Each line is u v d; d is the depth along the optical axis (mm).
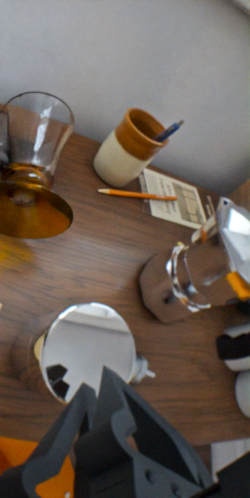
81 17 320
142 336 216
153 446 55
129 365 135
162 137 286
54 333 146
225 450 471
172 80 335
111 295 246
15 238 272
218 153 386
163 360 197
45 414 153
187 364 194
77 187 344
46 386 123
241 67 279
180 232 330
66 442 74
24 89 426
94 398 103
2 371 176
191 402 163
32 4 327
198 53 294
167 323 229
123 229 312
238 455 424
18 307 221
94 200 335
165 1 267
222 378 181
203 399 164
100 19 314
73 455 525
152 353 203
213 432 138
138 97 373
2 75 419
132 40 318
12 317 213
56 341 142
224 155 384
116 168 335
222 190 437
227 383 176
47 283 244
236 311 247
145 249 297
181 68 318
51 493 422
